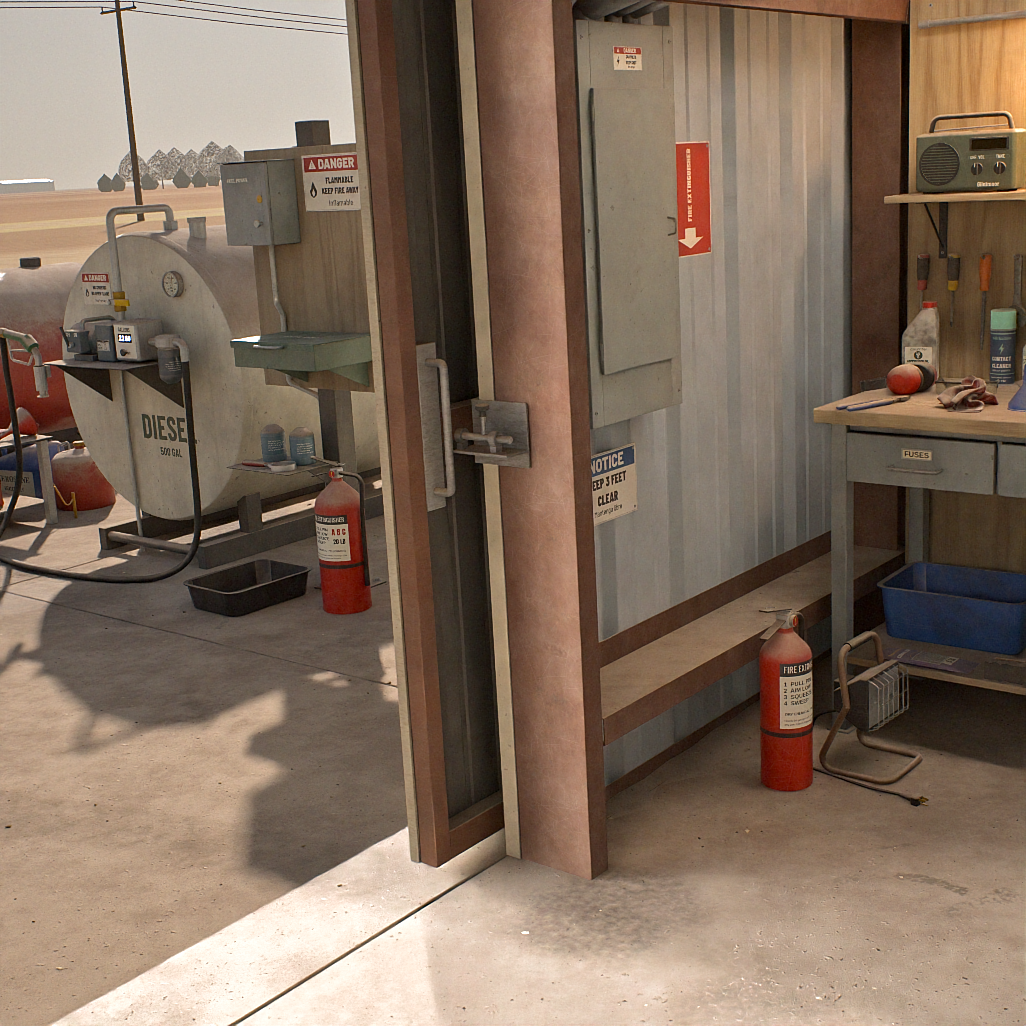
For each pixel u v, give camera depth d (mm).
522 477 3122
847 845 3350
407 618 3183
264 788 3836
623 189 3221
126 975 2965
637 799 3640
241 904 3229
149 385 5866
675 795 3661
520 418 3079
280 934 3092
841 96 4220
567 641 3143
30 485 7445
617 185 3202
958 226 4070
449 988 2854
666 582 3744
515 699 3276
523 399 3074
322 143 5266
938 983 2781
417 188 3086
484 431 3081
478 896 3208
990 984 2769
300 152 5264
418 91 3058
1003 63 3899
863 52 4154
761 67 3846
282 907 3206
